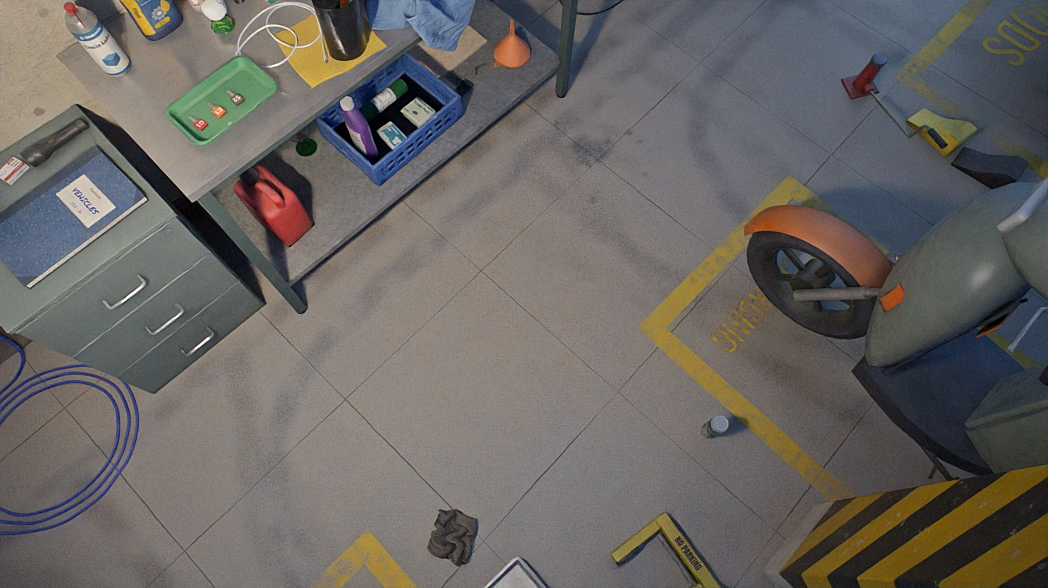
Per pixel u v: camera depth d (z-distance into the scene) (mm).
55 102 1748
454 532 2049
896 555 1384
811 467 2139
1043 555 1005
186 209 2359
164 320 1939
